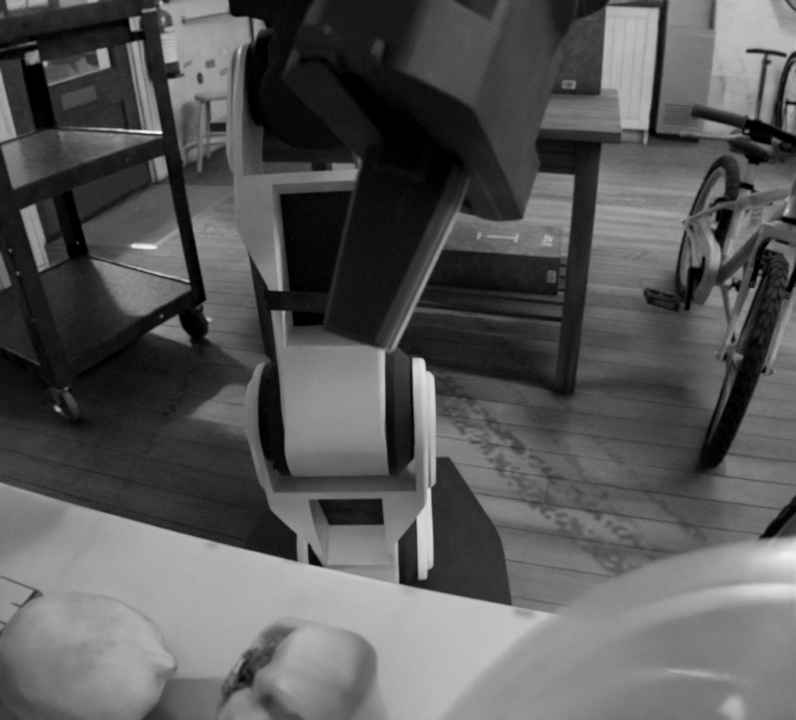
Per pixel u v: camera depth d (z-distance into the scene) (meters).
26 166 1.605
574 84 1.710
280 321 0.617
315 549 0.811
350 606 0.269
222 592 0.278
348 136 0.203
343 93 0.166
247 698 0.183
